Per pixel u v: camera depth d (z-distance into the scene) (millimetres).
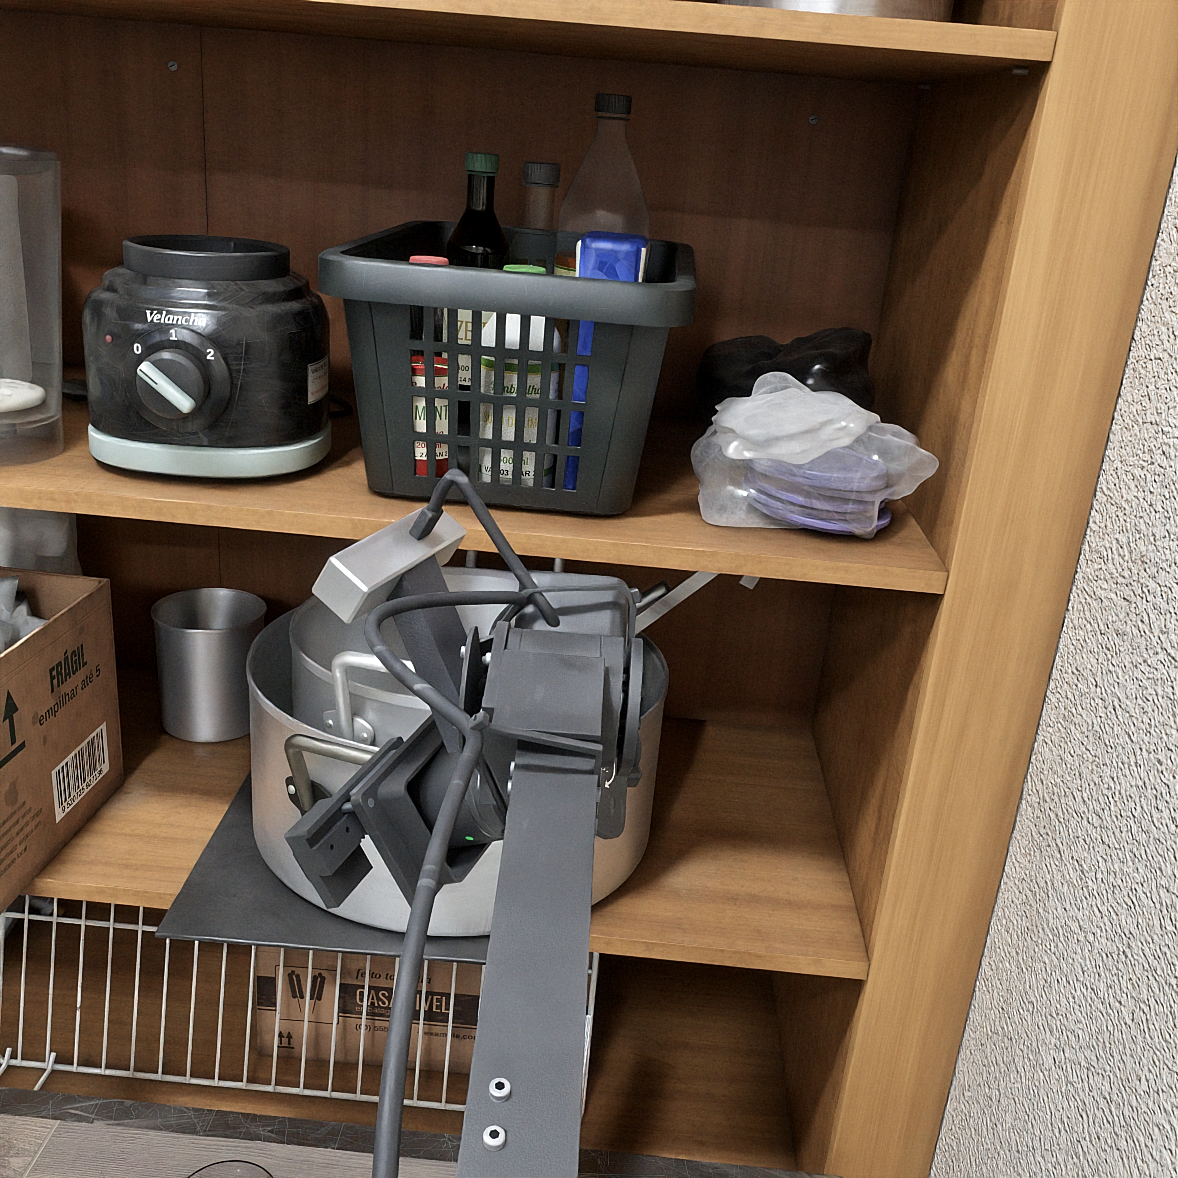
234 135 1301
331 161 1305
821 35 822
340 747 978
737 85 1254
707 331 1348
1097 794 870
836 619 1421
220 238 1085
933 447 1042
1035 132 841
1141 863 790
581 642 511
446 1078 1381
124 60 1280
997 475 922
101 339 976
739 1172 1076
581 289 905
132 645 1533
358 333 954
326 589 566
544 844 423
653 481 1134
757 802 1345
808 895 1186
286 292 1003
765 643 1481
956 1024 1111
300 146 1302
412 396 972
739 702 1512
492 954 379
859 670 1263
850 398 1155
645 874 1198
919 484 1080
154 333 954
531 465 1012
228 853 1168
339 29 1128
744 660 1491
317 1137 1076
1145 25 806
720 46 935
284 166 1310
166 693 1360
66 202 1337
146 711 1430
